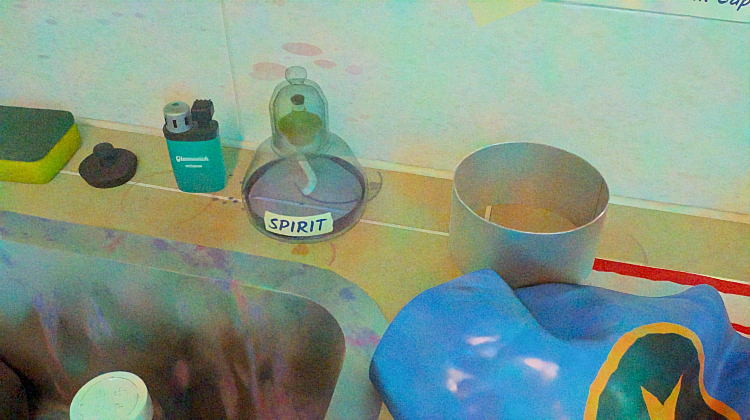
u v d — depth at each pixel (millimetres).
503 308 315
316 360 425
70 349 488
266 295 408
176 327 446
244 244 437
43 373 515
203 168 463
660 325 318
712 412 334
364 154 506
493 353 301
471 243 395
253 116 509
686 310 334
